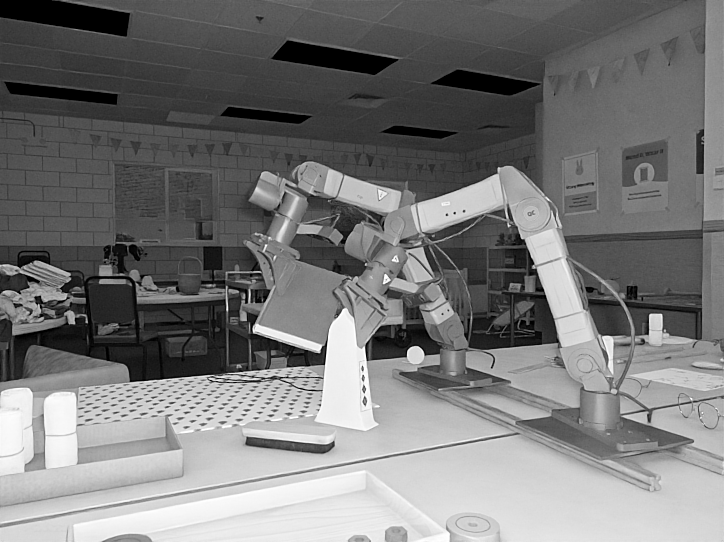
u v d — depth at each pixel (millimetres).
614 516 688
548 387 1365
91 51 5293
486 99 6958
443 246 10469
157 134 8254
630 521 675
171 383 1410
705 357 1760
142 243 8289
